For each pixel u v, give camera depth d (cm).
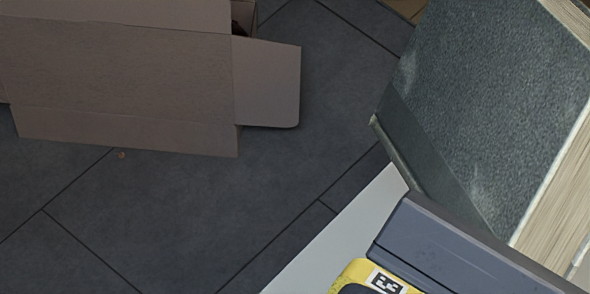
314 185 207.7
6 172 208.4
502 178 67.1
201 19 178.9
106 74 193.1
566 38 65.0
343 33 223.8
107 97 198.6
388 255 52.3
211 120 201.2
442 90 75.4
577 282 113.4
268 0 227.5
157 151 210.8
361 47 222.3
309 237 202.7
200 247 201.6
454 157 72.2
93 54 188.9
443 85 75.4
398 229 52.1
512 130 67.4
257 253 201.2
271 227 203.6
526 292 51.2
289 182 208.0
